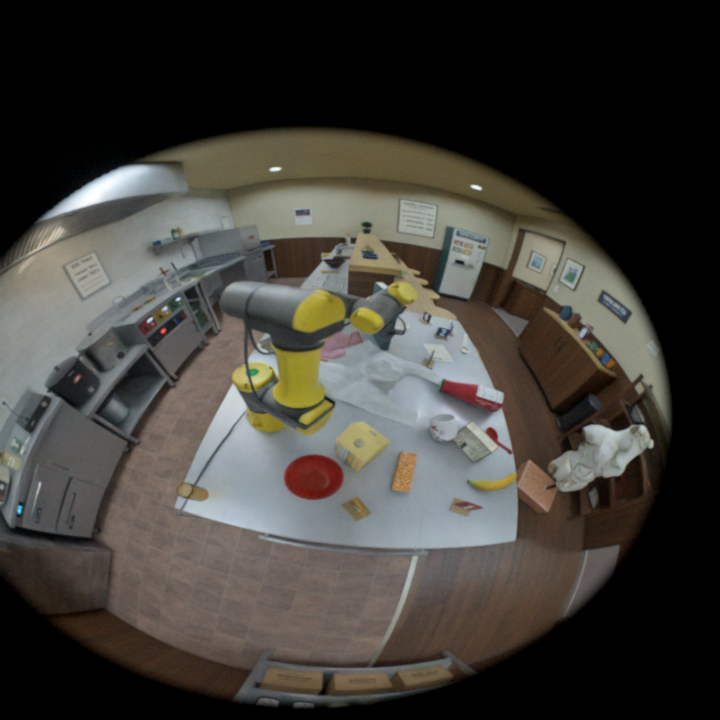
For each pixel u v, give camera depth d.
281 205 1.978
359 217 2.075
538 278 1.877
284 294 0.228
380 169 0.783
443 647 0.447
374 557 1.018
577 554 0.578
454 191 0.974
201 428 1.608
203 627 0.693
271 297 0.235
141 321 1.278
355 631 0.692
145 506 1.240
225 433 0.608
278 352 0.302
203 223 1.799
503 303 2.799
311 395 0.378
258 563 1.030
